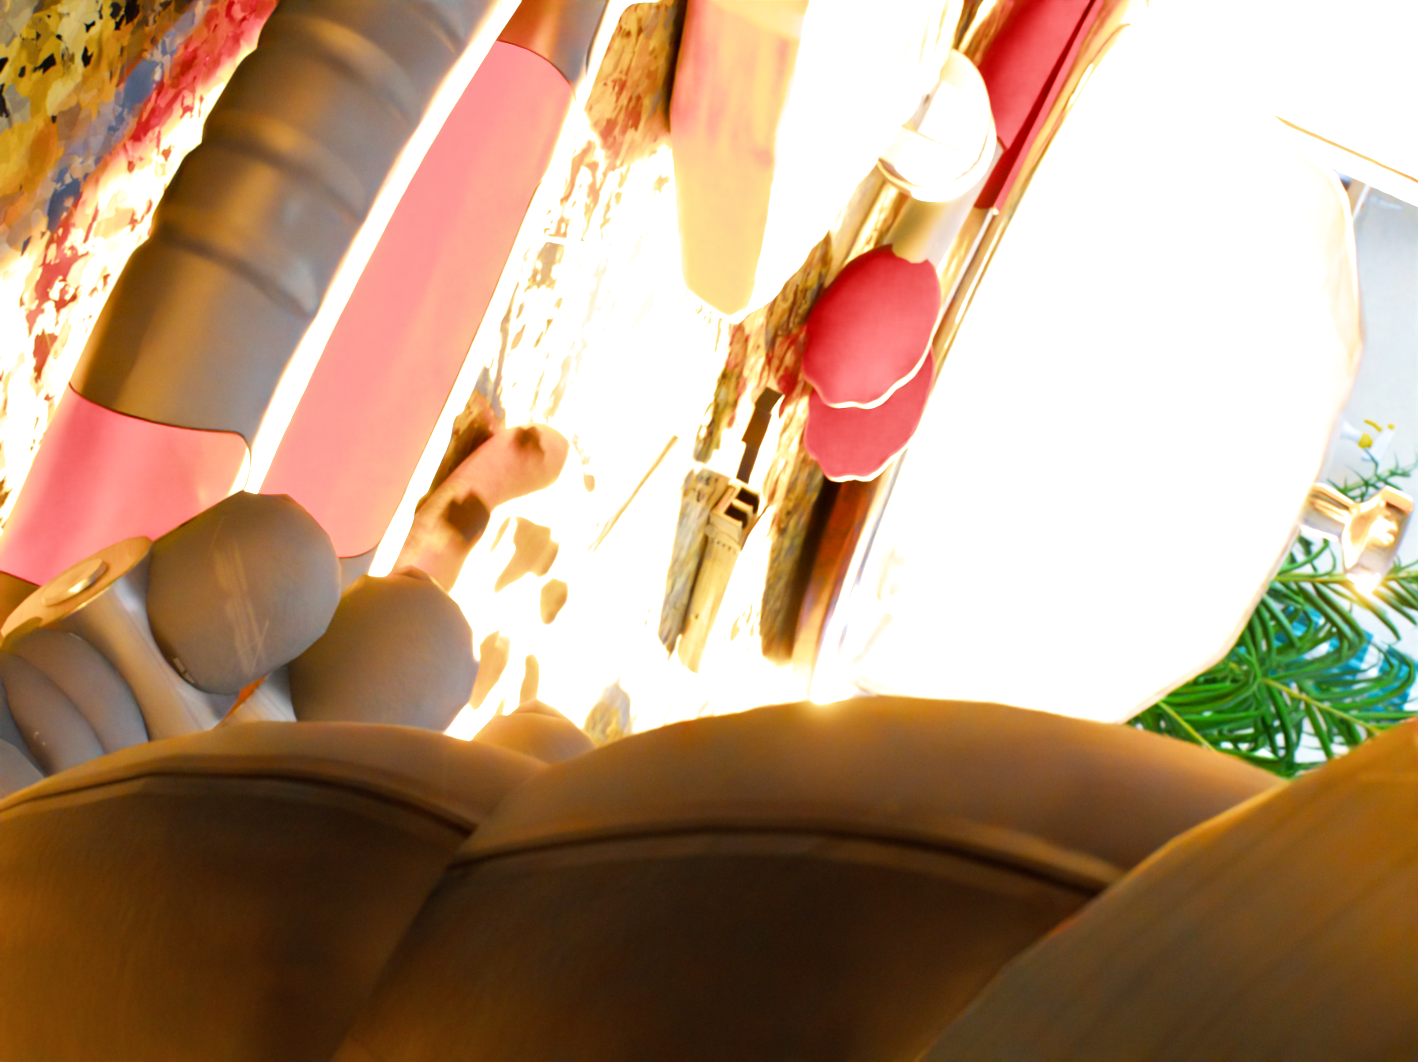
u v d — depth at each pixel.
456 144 0.244
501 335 0.334
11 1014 0.091
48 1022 0.089
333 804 0.083
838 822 0.067
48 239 0.201
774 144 0.348
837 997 0.062
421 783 0.083
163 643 0.160
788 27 0.330
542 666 0.385
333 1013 0.078
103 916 0.088
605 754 0.079
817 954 0.063
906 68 0.410
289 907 0.080
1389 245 4.907
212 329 0.190
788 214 0.373
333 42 0.199
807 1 0.327
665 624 0.540
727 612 0.559
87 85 0.195
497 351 0.336
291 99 0.196
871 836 0.066
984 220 0.589
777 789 0.070
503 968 0.071
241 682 0.165
